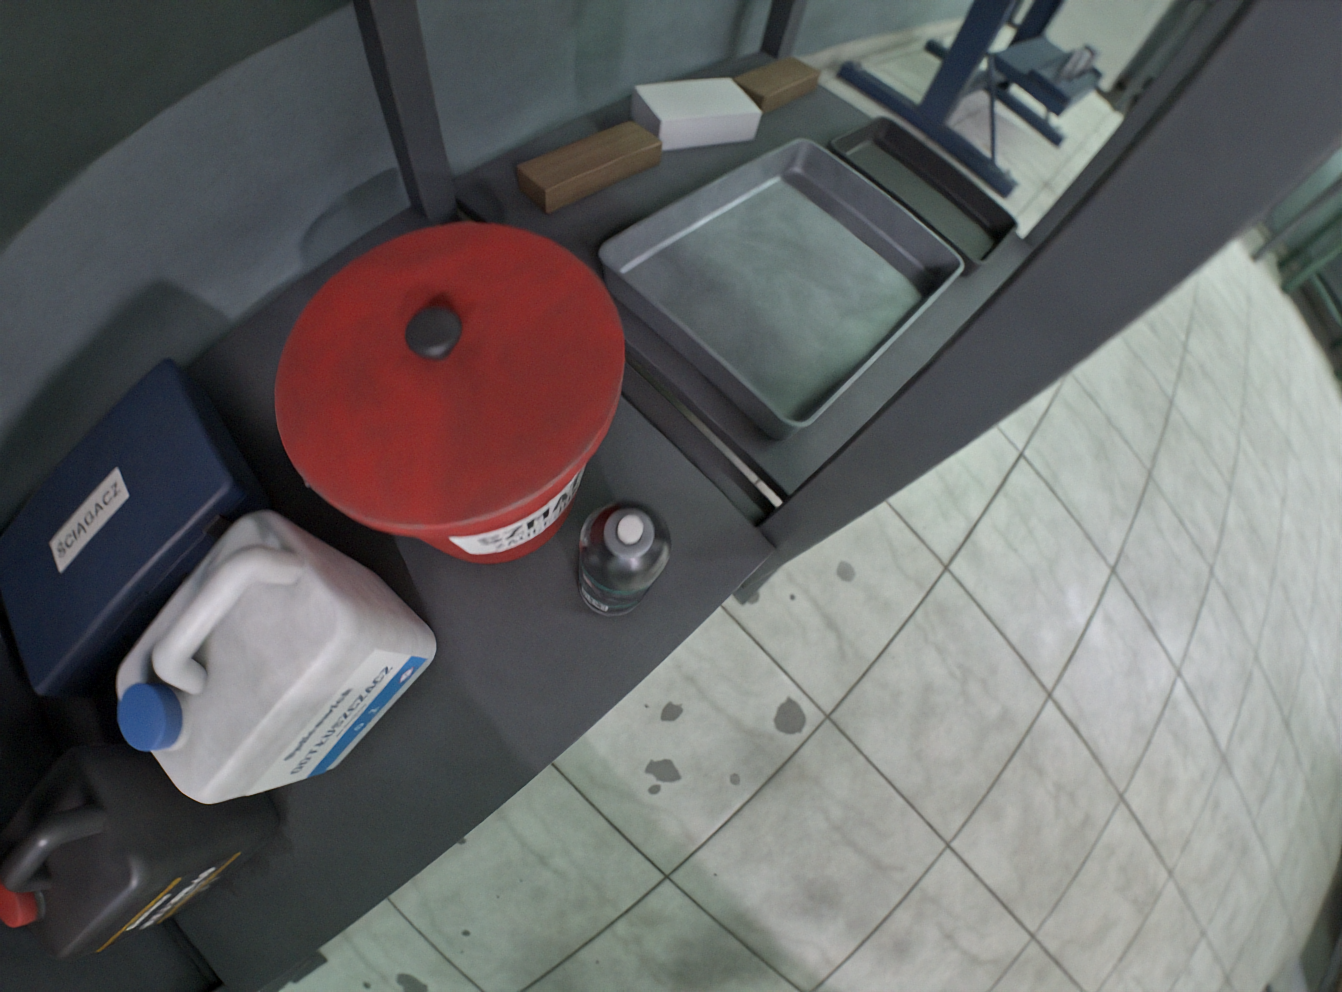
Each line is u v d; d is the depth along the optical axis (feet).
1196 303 3.491
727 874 2.097
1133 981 1.815
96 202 1.245
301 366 1.107
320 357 1.115
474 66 1.993
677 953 1.982
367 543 1.812
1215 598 2.586
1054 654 2.430
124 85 1.017
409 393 1.099
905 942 1.997
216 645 0.988
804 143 2.281
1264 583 2.657
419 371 1.114
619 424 1.978
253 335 2.025
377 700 1.448
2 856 0.756
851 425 2.034
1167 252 0.411
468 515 1.034
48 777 0.850
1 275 1.093
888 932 2.015
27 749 1.379
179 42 1.047
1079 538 2.631
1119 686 2.388
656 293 2.146
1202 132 0.283
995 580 2.529
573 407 1.106
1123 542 2.649
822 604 2.453
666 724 2.276
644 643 1.771
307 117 1.665
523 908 2.016
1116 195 0.424
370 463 1.052
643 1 2.190
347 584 1.148
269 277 2.161
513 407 1.100
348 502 1.028
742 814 2.177
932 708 2.334
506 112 2.361
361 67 1.639
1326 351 3.953
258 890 1.442
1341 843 1.915
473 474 1.057
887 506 2.606
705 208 2.227
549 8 1.932
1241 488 2.888
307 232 2.134
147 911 0.947
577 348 1.145
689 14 2.449
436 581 1.790
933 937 2.000
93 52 0.845
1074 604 2.515
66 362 1.563
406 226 2.210
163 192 1.442
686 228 2.249
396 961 1.895
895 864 2.117
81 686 1.471
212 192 1.612
